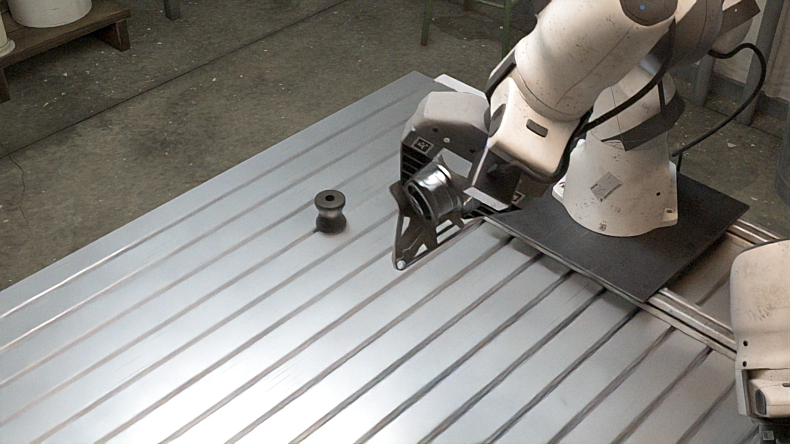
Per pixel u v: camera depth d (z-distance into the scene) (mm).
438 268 1443
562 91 867
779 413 943
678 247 1425
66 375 1279
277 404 1244
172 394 1262
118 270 1438
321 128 1728
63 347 1320
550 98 873
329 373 1300
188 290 1405
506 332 1342
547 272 1437
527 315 1368
